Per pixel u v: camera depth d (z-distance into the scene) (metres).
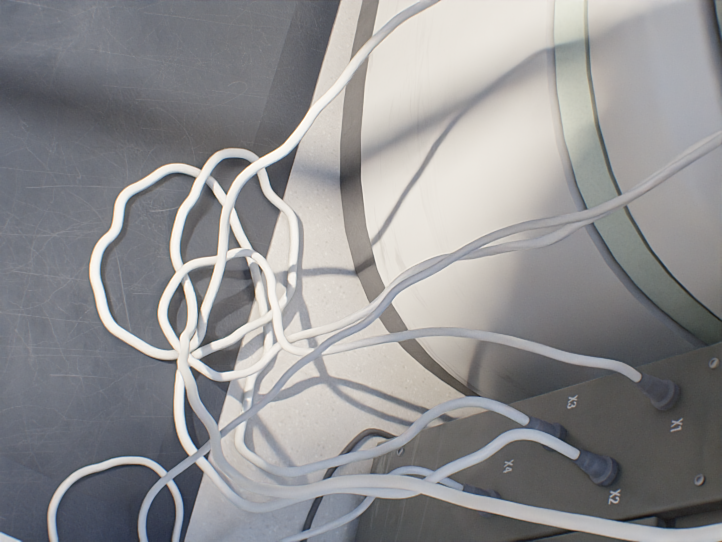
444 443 1.351
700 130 1.189
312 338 1.445
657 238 1.229
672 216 1.211
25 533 1.219
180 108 1.407
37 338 1.259
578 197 1.268
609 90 1.233
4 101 1.298
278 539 1.364
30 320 1.259
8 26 1.320
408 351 1.503
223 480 1.346
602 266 1.274
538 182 1.289
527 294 1.337
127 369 1.302
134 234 1.342
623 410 1.196
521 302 1.346
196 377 1.345
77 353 1.278
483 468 1.293
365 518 1.388
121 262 1.326
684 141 1.189
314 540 1.387
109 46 1.377
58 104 1.329
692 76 1.194
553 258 1.300
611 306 1.300
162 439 1.305
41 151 1.307
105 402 1.281
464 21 1.397
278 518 1.370
